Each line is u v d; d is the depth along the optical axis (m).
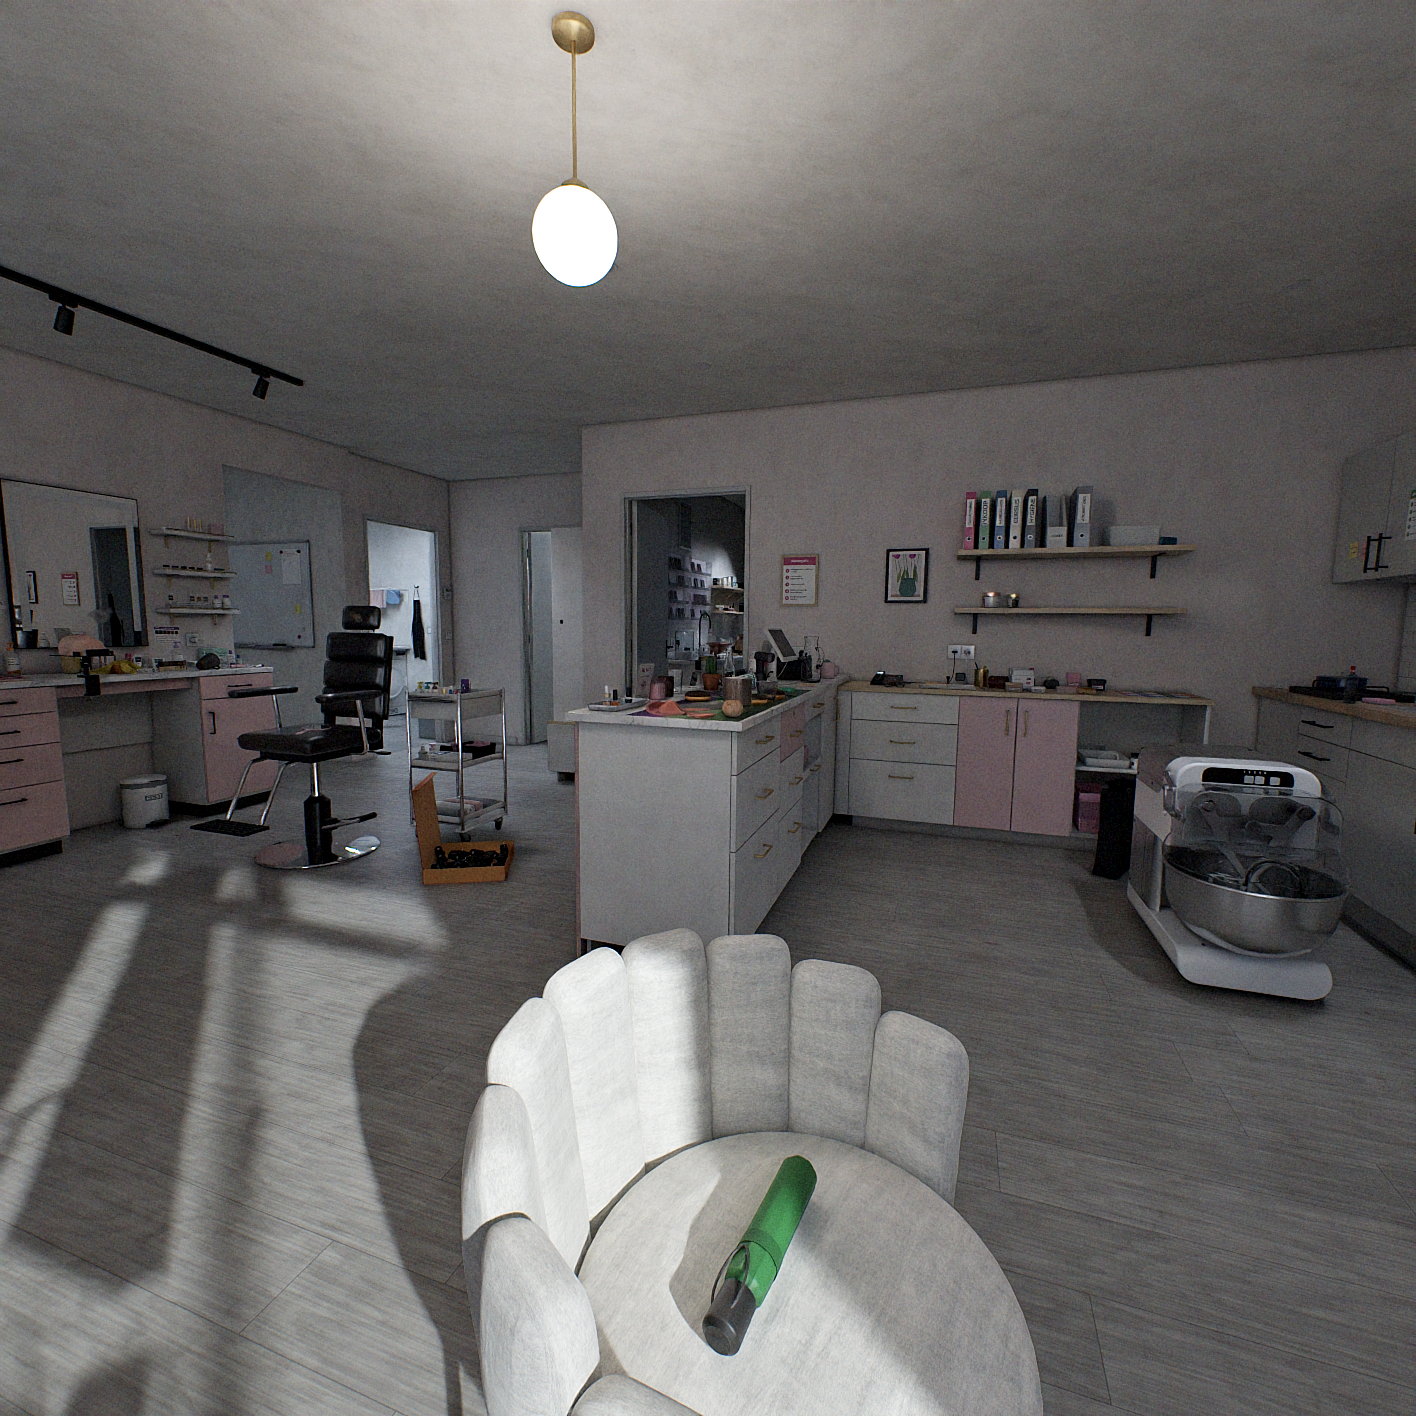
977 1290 0.816
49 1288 1.248
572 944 2.611
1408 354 3.387
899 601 4.284
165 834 3.896
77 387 3.877
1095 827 3.754
